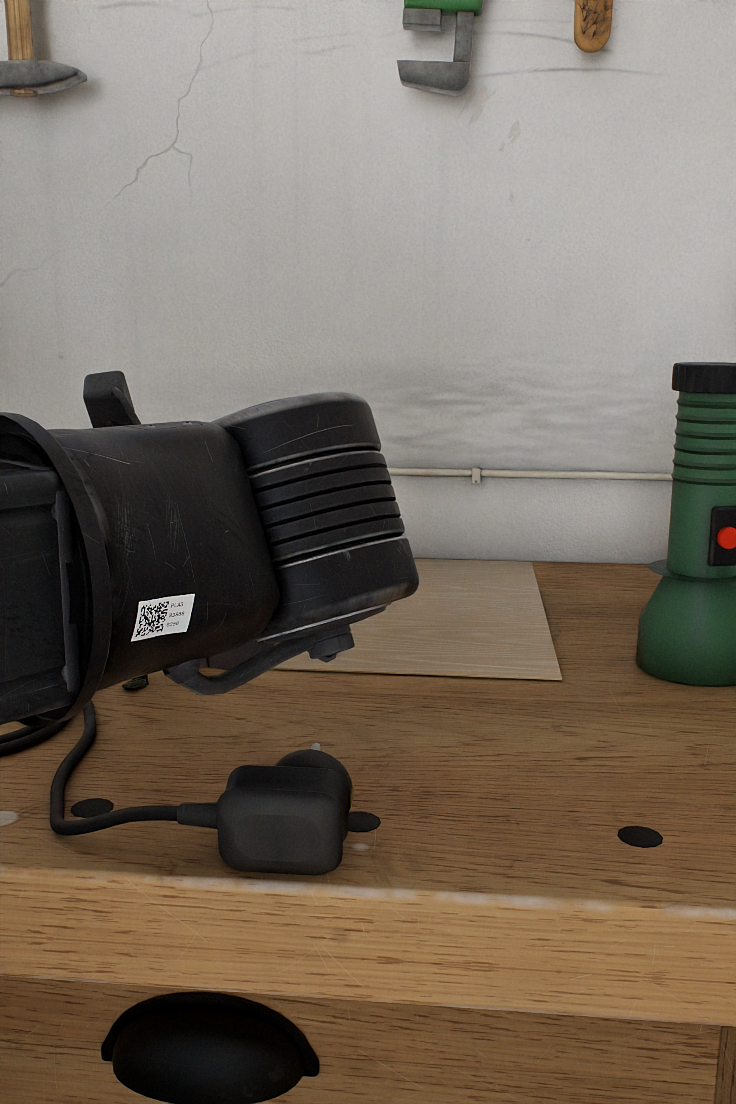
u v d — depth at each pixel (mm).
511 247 897
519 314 908
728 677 619
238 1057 460
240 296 929
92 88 903
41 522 245
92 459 264
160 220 921
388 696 602
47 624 250
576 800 472
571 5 851
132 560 258
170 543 267
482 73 869
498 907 392
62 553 250
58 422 971
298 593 311
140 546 260
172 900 405
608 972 393
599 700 597
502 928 394
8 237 938
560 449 930
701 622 616
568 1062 467
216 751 523
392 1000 406
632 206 880
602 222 885
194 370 947
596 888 398
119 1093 494
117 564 255
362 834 439
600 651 687
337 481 317
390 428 941
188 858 419
